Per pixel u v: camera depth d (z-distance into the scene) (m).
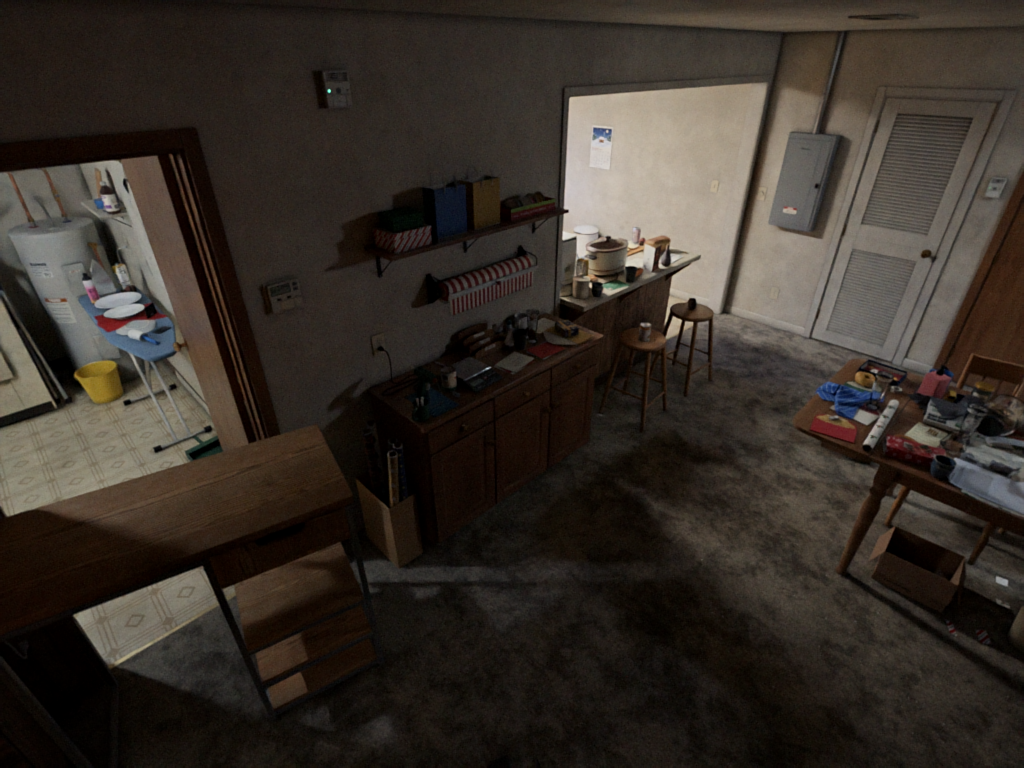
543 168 3.004
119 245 4.212
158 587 2.714
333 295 2.386
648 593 2.670
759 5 1.922
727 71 3.957
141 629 2.515
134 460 3.570
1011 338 3.998
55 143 1.562
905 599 2.630
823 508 3.160
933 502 3.196
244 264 2.071
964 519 3.078
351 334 2.526
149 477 1.951
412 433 2.538
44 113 1.532
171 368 4.550
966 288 4.082
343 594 2.119
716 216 5.270
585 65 2.938
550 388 3.054
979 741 2.084
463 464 2.738
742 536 2.981
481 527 3.048
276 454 2.061
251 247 2.066
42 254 3.828
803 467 3.474
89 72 1.566
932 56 3.750
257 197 2.015
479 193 2.563
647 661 2.370
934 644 2.428
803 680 2.293
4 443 3.733
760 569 2.790
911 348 4.487
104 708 2.207
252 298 2.141
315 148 2.097
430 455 2.550
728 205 5.037
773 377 4.440
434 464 2.579
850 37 4.034
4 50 1.433
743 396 4.197
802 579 2.734
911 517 3.094
